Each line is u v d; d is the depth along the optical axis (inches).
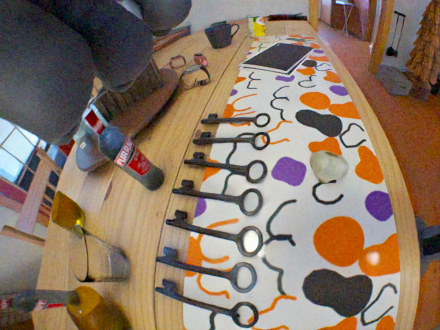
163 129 11.53
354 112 10.81
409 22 43.55
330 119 10.49
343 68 15.47
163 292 4.34
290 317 4.12
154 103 11.57
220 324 3.85
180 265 5.33
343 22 134.51
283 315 4.21
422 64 47.11
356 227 6.27
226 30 20.57
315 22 55.88
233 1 49.38
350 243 5.87
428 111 53.33
